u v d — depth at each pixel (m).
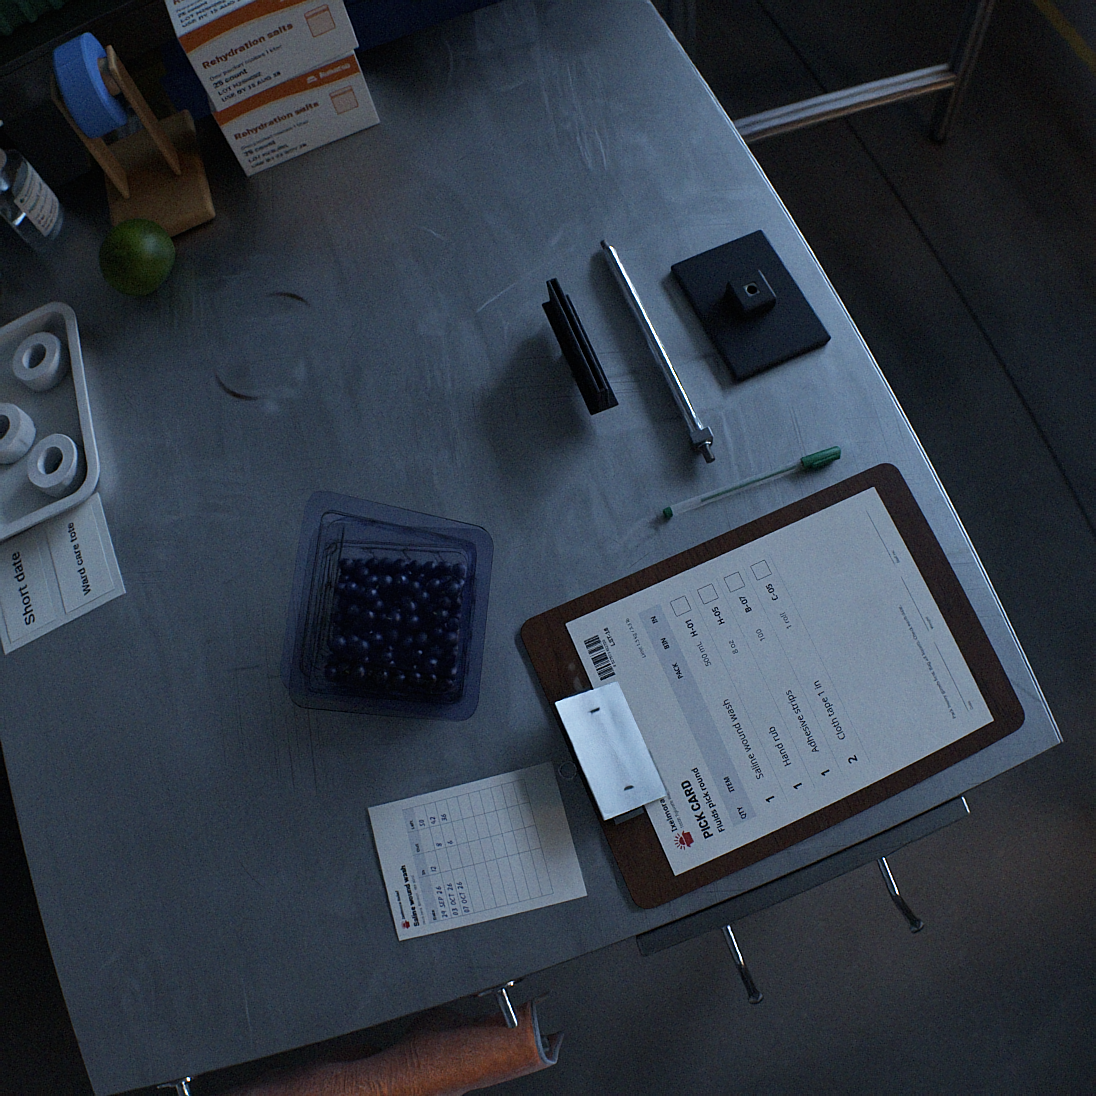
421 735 0.738
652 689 0.727
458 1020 0.799
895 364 1.758
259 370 0.850
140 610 0.793
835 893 1.493
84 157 2.150
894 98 1.717
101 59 0.768
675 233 0.848
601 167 0.879
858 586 0.733
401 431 0.816
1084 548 1.614
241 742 0.750
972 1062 1.378
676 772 0.706
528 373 0.820
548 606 0.758
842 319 0.806
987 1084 1.362
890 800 0.685
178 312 0.881
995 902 1.455
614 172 0.875
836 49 2.007
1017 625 1.589
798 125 1.715
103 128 0.785
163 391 0.856
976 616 0.716
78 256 0.920
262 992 0.688
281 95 0.844
